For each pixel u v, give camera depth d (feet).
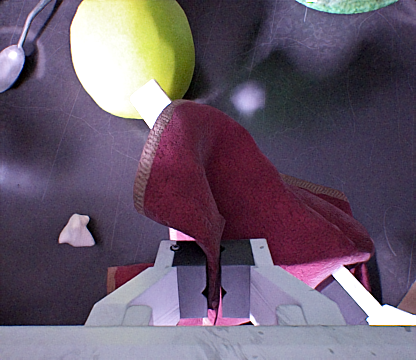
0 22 0.838
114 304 0.259
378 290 0.577
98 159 0.719
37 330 0.206
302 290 0.267
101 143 0.725
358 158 0.623
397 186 0.602
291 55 0.684
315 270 0.385
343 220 0.451
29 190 0.736
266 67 0.689
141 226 0.675
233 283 0.315
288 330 0.198
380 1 0.647
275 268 0.301
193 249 0.338
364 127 0.631
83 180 0.717
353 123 0.636
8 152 0.764
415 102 0.623
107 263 0.674
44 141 0.752
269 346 0.184
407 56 0.641
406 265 0.577
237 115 0.681
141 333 0.199
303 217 0.379
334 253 0.375
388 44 0.652
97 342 0.192
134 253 0.667
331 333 0.194
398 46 0.648
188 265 0.312
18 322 0.685
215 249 0.326
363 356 0.176
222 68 0.706
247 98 0.684
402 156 0.610
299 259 0.384
